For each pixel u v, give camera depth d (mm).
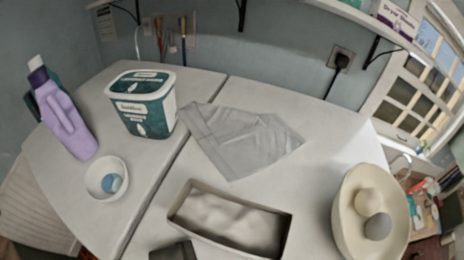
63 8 445
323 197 303
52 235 547
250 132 426
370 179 287
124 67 679
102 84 561
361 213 236
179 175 324
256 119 462
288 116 495
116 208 245
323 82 657
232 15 577
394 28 250
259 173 344
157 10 624
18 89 344
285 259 209
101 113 433
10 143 316
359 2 255
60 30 512
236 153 377
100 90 528
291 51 614
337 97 678
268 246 184
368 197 229
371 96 577
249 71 750
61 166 272
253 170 347
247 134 421
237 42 662
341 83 622
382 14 248
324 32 502
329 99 703
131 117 324
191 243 204
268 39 610
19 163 378
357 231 227
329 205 287
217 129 423
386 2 213
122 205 253
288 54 628
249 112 471
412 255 624
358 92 612
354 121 517
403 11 193
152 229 233
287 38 580
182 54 741
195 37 689
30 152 260
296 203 294
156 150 362
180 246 187
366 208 224
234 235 196
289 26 540
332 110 550
